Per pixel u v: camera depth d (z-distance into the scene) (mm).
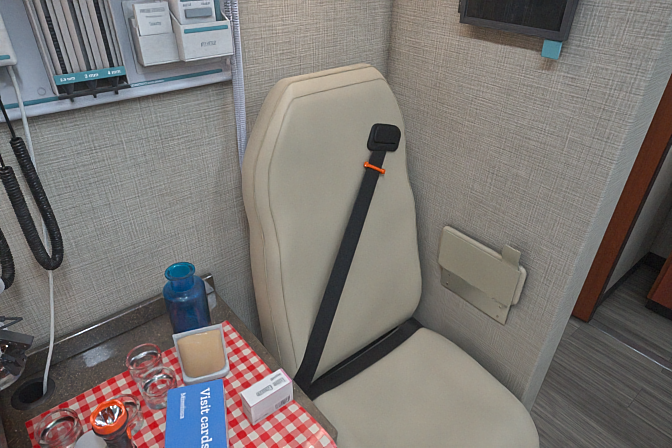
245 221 1192
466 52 1070
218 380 894
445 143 1213
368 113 1085
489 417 1183
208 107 984
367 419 1185
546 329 1163
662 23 762
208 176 1060
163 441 849
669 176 1981
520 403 1228
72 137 837
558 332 1227
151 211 1005
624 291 2329
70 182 869
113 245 982
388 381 1278
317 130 1003
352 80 1034
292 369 1149
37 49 729
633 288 2350
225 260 1206
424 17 1128
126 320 1064
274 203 993
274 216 1004
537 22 885
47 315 955
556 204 1024
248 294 1319
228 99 1006
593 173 936
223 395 868
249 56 994
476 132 1125
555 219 1038
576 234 1011
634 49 806
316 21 1065
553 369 1905
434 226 1354
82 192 891
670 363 1940
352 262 1217
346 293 1231
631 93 833
